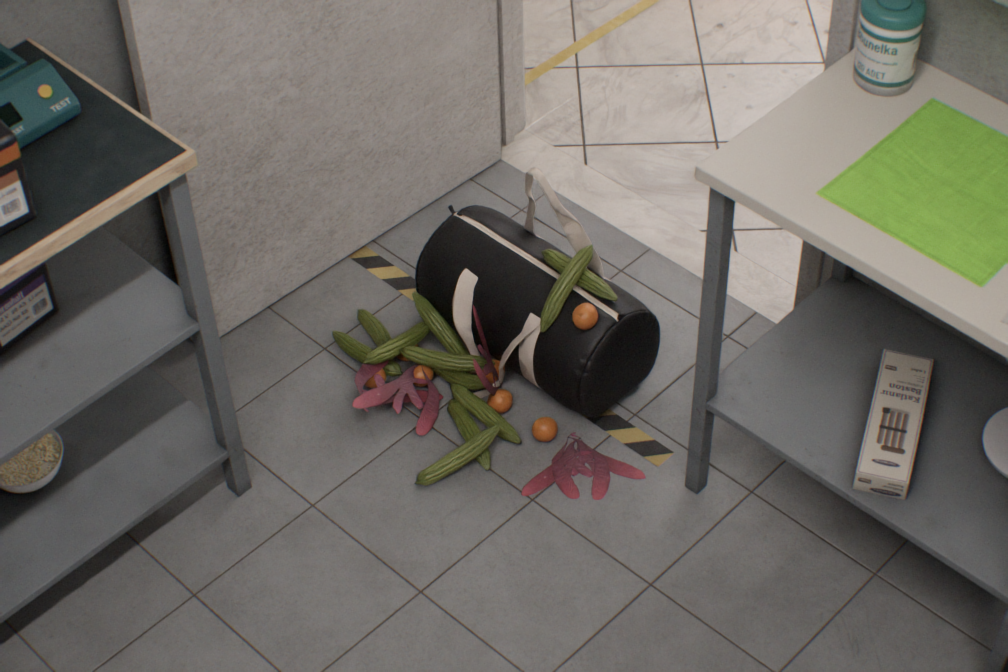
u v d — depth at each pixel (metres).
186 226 2.694
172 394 3.196
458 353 3.400
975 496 2.802
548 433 3.237
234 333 3.507
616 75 4.127
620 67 4.151
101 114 2.662
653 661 2.897
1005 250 2.441
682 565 3.047
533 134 3.964
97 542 2.937
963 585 2.989
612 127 3.977
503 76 3.787
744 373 3.026
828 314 3.130
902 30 2.612
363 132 3.479
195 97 3.072
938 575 3.008
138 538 3.115
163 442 3.107
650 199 3.785
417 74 3.506
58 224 2.469
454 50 3.553
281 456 3.259
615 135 3.955
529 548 3.085
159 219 3.338
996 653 2.746
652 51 4.198
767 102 4.038
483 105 3.729
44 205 2.502
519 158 3.900
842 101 2.710
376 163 3.563
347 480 3.212
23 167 2.407
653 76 4.121
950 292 2.381
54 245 2.457
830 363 3.038
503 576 3.040
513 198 3.798
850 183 2.558
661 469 3.214
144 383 3.218
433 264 3.370
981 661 2.866
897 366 2.967
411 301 3.564
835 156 2.608
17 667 2.901
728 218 2.672
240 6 3.032
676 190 3.806
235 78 3.123
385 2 3.315
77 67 2.967
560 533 3.108
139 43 2.900
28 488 2.967
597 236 3.699
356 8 3.263
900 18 2.600
